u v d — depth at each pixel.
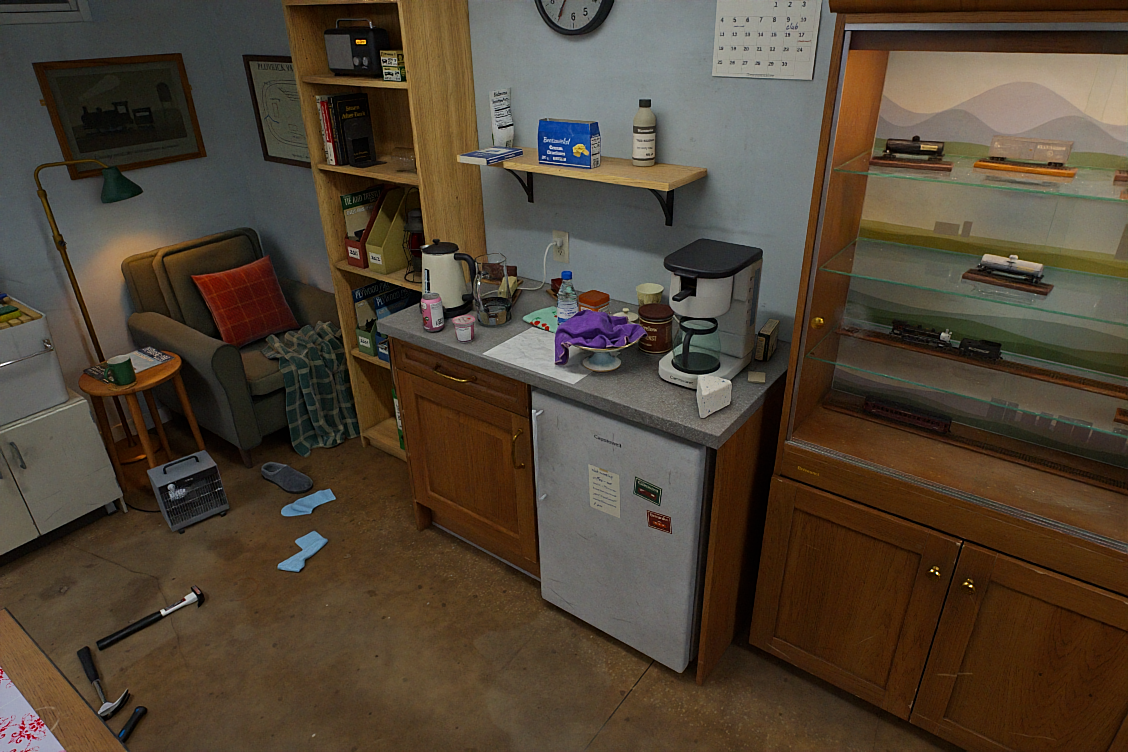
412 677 2.203
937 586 1.738
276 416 3.218
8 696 1.292
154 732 2.054
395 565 2.645
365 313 3.078
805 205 1.968
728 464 1.808
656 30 2.031
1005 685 1.739
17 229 2.905
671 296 1.847
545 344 2.173
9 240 2.894
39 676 1.333
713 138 2.053
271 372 3.130
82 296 3.161
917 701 1.904
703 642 2.067
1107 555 1.495
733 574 2.107
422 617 2.417
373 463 3.238
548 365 2.047
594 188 2.367
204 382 3.053
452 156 2.509
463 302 2.392
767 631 2.132
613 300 2.481
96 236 3.142
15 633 1.427
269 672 2.231
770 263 2.095
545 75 2.312
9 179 2.841
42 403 2.622
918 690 2.018
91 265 3.157
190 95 3.281
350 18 2.469
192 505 2.957
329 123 2.635
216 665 2.259
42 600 2.527
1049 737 1.722
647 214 2.283
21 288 2.970
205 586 2.570
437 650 2.292
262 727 2.061
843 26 1.413
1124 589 1.501
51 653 2.317
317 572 2.621
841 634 1.980
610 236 2.402
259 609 2.466
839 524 1.847
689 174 2.026
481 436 2.330
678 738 2.001
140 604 2.499
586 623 2.378
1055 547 1.553
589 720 2.057
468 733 2.029
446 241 2.594
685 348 1.823
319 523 2.870
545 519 2.244
